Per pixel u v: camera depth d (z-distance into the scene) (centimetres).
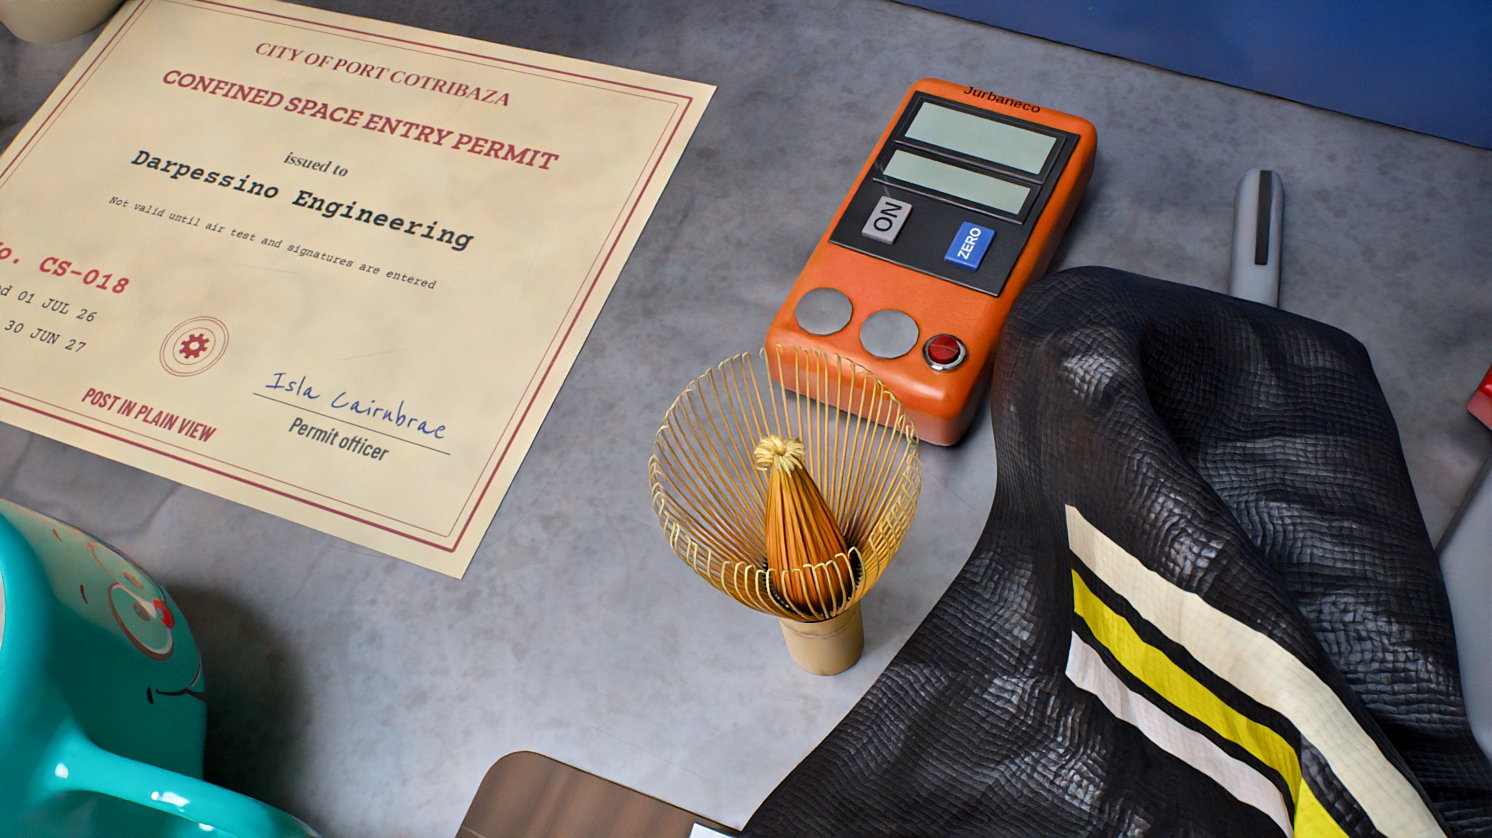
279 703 39.5
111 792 29.3
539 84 51.2
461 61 52.6
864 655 37.6
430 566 41.1
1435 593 32.0
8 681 29.2
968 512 39.4
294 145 51.5
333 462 43.6
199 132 52.7
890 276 40.6
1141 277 36.8
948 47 49.2
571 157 49.0
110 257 49.9
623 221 47.1
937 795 34.7
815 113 48.5
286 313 47.2
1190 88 46.4
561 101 50.6
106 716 31.4
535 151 49.5
